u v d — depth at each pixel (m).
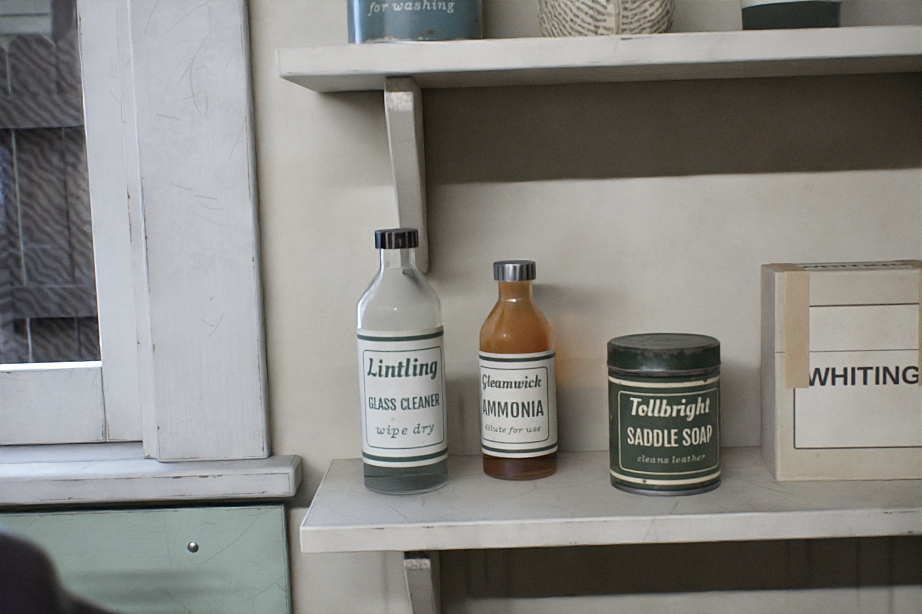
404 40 0.882
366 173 1.044
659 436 0.914
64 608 0.392
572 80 0.987
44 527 1.065
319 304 1.057
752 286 1.054
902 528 0.871
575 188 1.045
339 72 0.835
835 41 0.831
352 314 1.058
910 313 0.926
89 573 1.070
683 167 1.042
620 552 1.082
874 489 0.919
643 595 1.086
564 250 1.051
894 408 0.935
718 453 0.937
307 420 1.069
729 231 1.048
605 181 1.044
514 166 1.043
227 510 1.062
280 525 1.064
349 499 0.940
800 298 0.930
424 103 1.037
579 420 1.068
